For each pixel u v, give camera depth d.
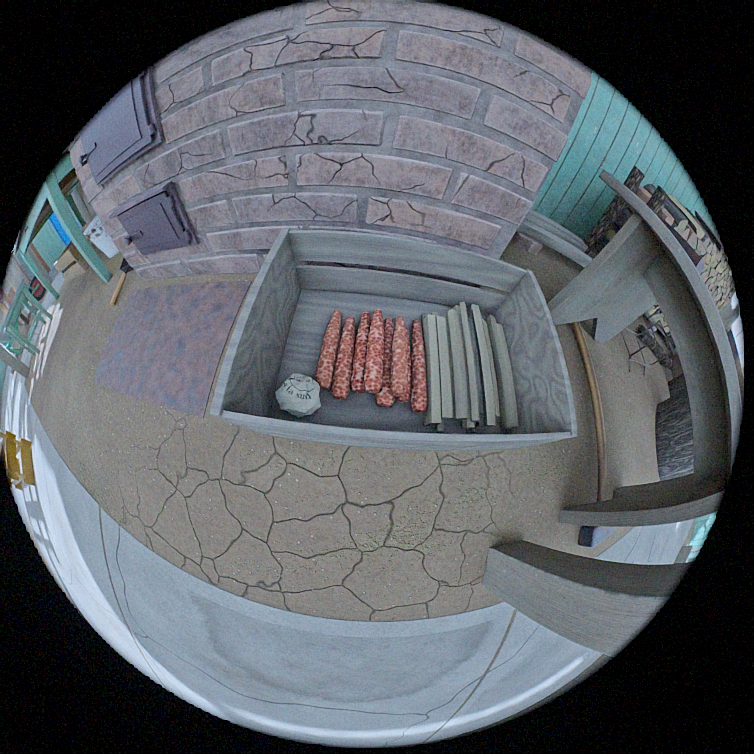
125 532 0.222
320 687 0.131
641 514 0.126
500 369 0.420
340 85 0.127
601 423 0.383
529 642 0.171
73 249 0.351
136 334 0.411
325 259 0.390
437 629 0.232
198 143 0.169
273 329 0.349
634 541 0.246
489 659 0.167
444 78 0.100
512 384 0.393
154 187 0.216
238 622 0.203
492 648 0.187
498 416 0.382
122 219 0.232
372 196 0.312
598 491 0.327
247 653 0.161
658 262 0.170
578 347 0.503
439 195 0.289
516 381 0.388
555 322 0.517
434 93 0.128
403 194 0.302
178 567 0.231
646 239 0.159
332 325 0.416
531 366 0.345
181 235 0.336
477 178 0.244
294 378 0.349
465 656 0.185
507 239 0.338
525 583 0.183
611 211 0.427
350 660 0.190
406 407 0.397
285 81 0.109
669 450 0.306
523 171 0.203
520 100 0.092
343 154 0.239
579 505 0.323
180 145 0.157
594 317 0.442
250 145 0.204
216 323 0.438
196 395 0.375
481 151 0.198
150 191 0.206
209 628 0.174
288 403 0.330
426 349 0.420
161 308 0.446
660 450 0.363
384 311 0.470
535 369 0.334
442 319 0.433
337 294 0.478
